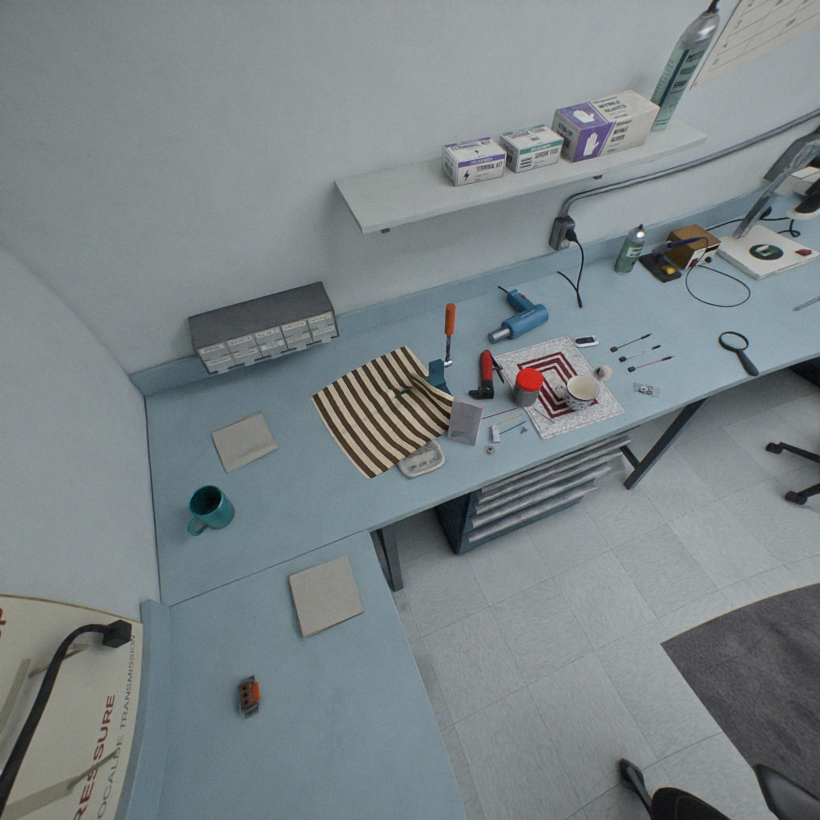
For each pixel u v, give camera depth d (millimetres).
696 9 1221
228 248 1171
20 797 660
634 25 1168
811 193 1514
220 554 1118
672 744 1633
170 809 875
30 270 1050
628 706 1677
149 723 870
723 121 1510
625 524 2068
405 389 1406
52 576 768
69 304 1128
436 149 1184
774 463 2238
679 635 1803
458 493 1213
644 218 1705
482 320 1576
